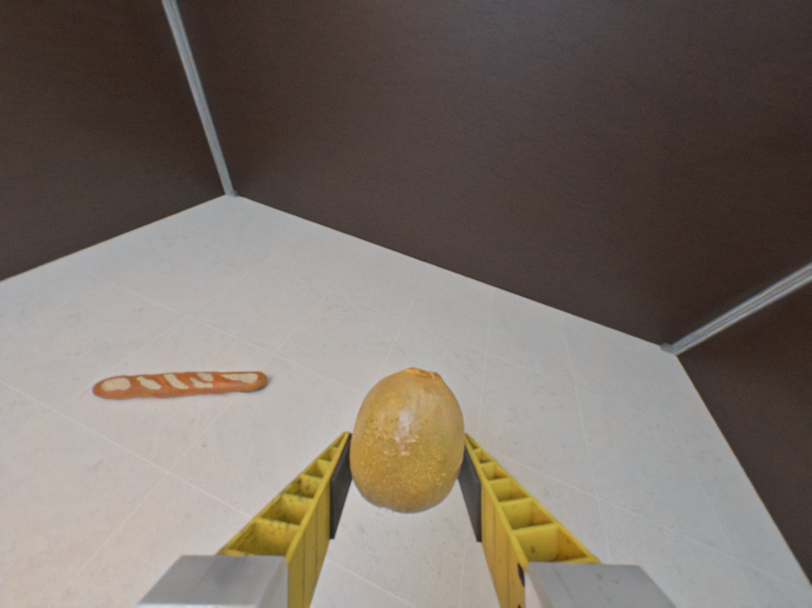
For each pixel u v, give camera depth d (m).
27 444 0.337
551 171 0.538
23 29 0.426
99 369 0.417
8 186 0.466
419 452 0.087
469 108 0.518
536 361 0.592
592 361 0.624
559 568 0.051
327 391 0.457
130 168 0.618
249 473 0.355
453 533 0.348
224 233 0.728
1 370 0.392
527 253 0.669
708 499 0.439
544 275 0.692
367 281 0.689
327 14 0.499
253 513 0.327
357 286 0.668
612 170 0.503
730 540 0.401
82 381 0.400
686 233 0.528
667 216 0.520
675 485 0.446
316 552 0.073
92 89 0.518
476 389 0.512
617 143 0.476
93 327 0.465
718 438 0.530
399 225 0.746
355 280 0.683
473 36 0.451
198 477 0.343
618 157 0.488
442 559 0.328
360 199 0.735
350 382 0.476
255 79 0.623
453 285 0.743
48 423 0.356
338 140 0.649
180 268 0.604
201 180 0.786
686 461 0.482
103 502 0.311
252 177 0.818
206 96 0.695
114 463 0.338
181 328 0.494
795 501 0.418
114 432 0.362
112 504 0.311
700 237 0.524
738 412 0.526
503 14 0.423
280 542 0.065
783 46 0.356
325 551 0.082
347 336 0.549
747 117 0.406
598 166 0.507
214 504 0.327
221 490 0.338
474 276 0.771
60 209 0.536
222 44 0.598
